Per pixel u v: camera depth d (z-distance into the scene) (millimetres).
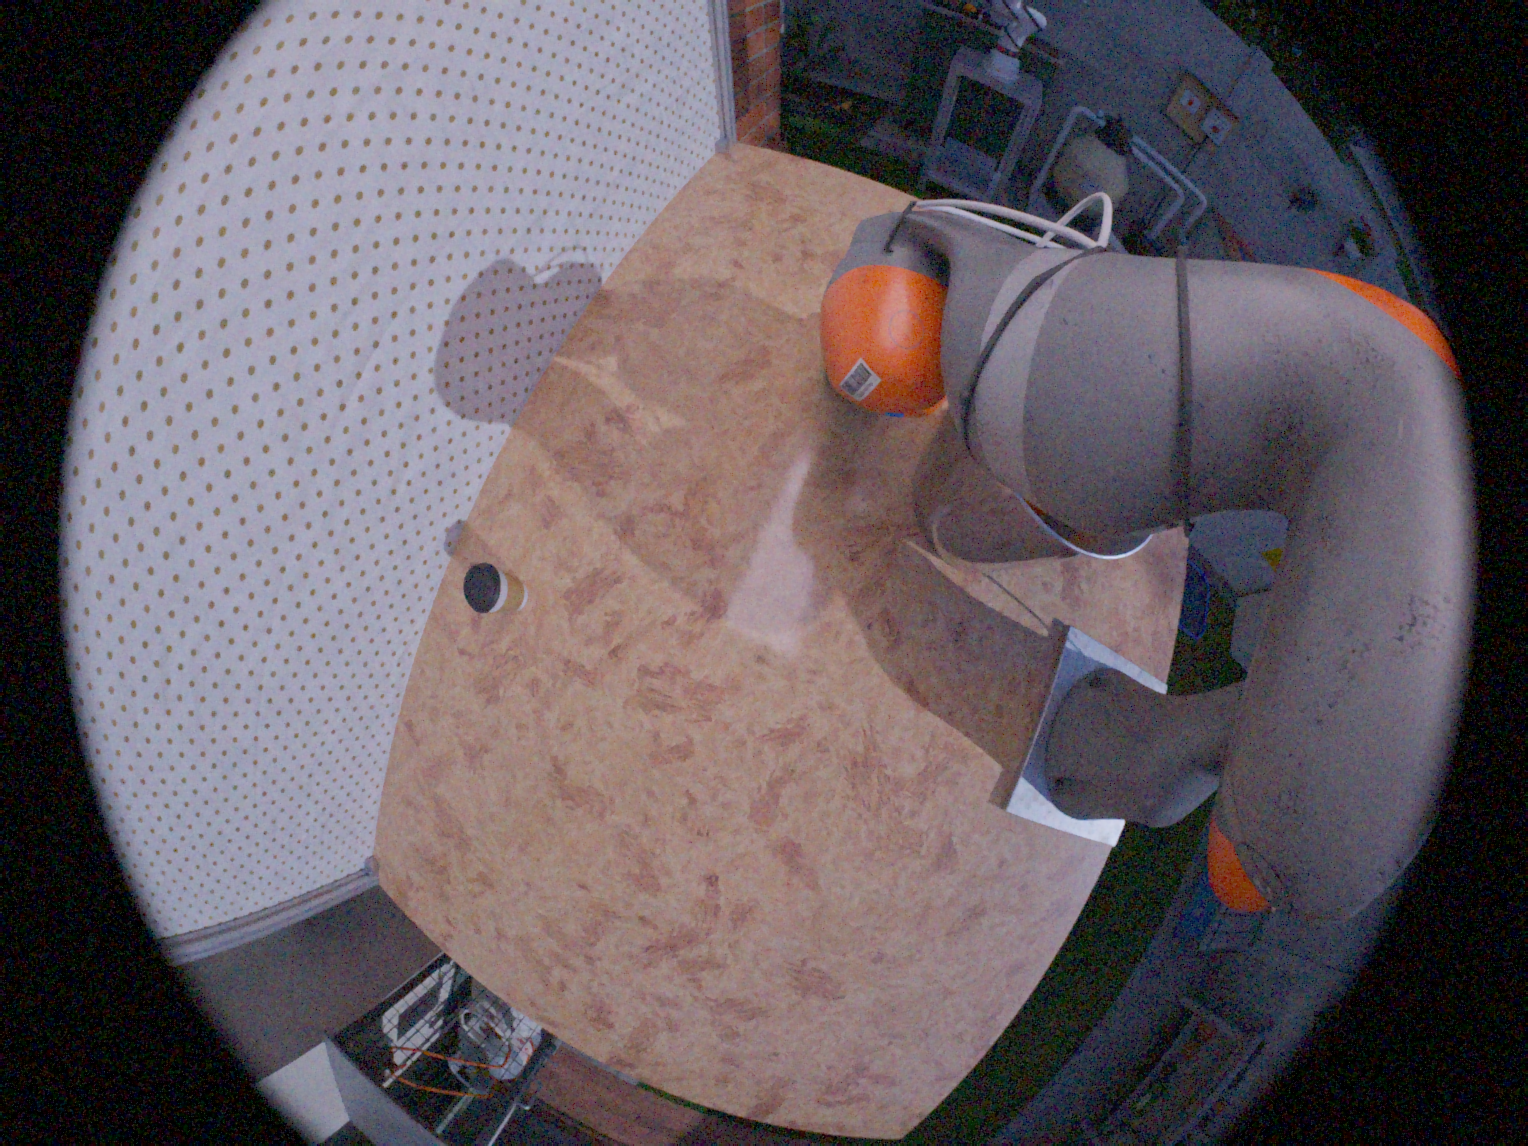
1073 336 131
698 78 581
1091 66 1085
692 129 673
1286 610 62
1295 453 72
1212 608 1439
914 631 592
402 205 279
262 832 235
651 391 666
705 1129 988
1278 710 54
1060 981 1129
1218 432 97
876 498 628
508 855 529
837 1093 427
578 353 685
